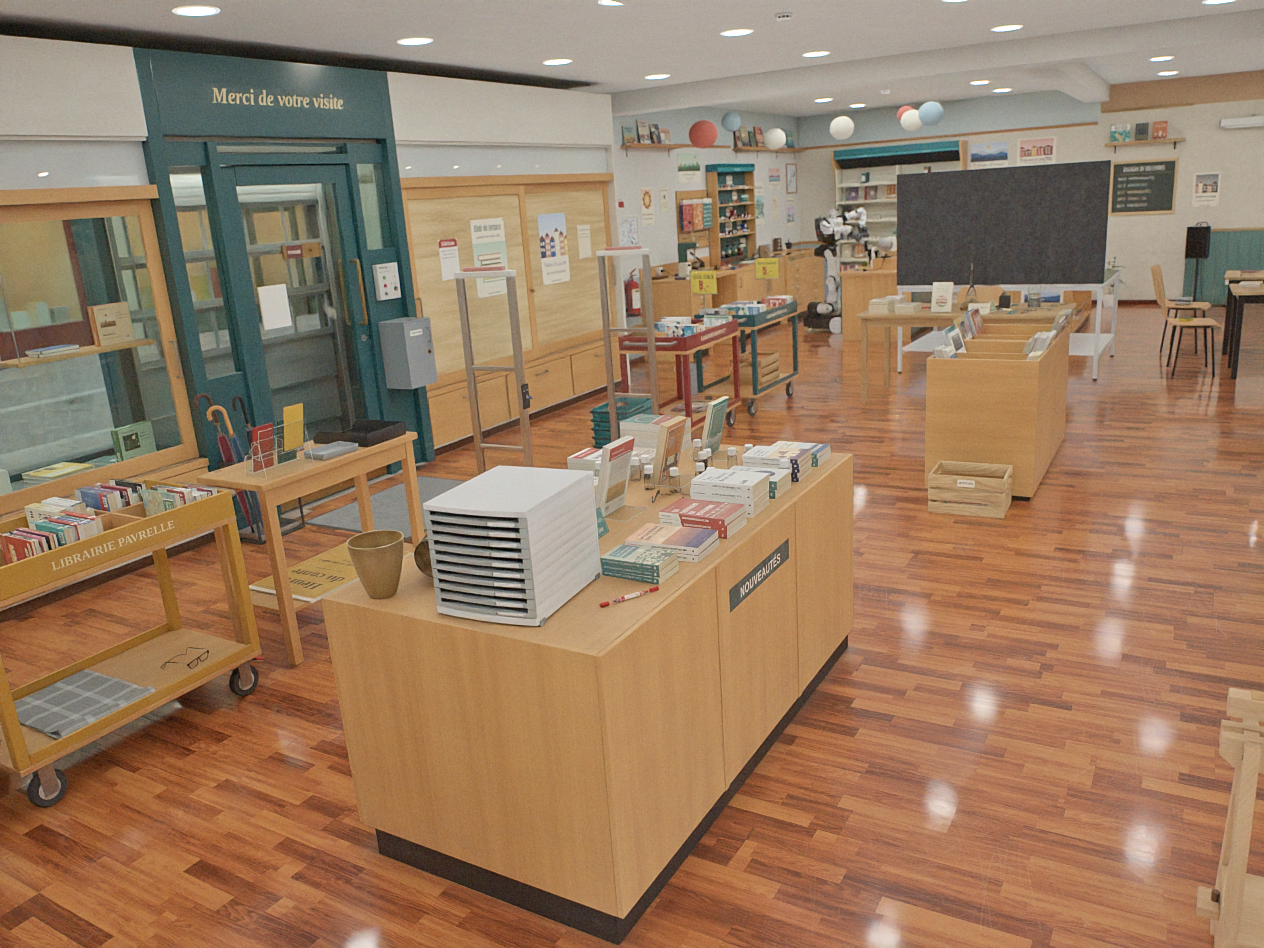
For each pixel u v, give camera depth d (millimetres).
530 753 2336
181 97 5222
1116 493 5404
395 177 6661
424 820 2624
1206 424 6696
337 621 2577
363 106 6353
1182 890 2399
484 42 6268
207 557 5438
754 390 7803
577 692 2201
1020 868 2527
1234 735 1947
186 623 4531
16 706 3372
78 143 4941
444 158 8221
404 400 6998
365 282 6537
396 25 5493
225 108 5464
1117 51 7404
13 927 2562
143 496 3514
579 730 2231
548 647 2208
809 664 3376
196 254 6199
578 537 2469
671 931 2403
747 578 2820
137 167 5192
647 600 2419
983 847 2620
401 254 6776
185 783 3202
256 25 5181
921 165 13787
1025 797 2818
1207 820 2650
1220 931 1986
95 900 2653
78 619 4669
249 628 3699
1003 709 3297
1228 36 7018
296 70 5863
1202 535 4700
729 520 2818
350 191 6382
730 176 12607
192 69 5263
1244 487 5345
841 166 14252
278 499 3876
